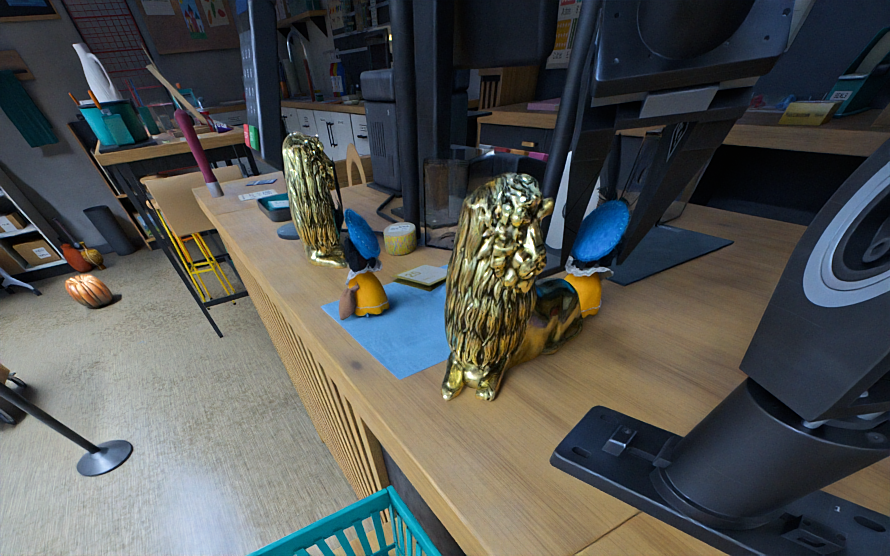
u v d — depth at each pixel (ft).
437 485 0.611
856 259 0.275
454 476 0.621
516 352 0.769
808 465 0.361
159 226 7.476
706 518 0.479
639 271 1.072
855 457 0.337
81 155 10.141
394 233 1.281
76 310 8.991
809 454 0.352
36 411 4.319
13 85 8.673
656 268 1.076
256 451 5.150
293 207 1.168
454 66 1.273
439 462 0.645
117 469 5.120
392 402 0.767
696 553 0.498
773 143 2.752
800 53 3.020
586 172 0.635
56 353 7.567
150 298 9.143
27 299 9.735
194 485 4.807
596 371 0.785
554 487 0.590
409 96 1.050
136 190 6.913
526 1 0.955
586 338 0.873
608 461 0.573
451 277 0.616
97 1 8.527
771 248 1.132
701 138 0.561
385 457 1.425
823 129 2.523
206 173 2.111
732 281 1.008
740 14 0.447
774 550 0.457
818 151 2.587
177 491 4.759
